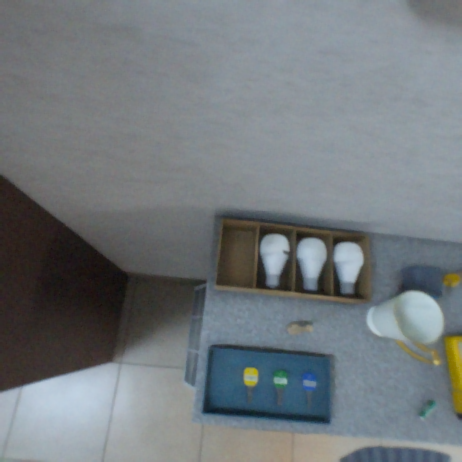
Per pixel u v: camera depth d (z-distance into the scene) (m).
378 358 0.591
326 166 0.445
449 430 0.562
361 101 0.323
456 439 0.558
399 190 0.490
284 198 0.555
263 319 0.598
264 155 0.433
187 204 0.622
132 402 1.335
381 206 0.549
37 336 0.746
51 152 0.479
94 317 1.104
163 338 1.423
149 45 0.283
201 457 1.292
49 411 1.304
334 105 0.331
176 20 0.258
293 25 0.252
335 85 0.306
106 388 1.345
